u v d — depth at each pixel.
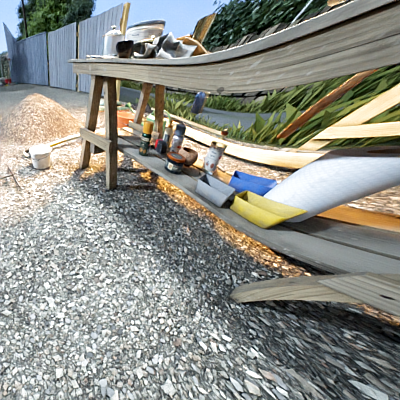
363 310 0.684
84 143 1.343
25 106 2.070
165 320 0.634
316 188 0.557
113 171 1.227
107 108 1.003
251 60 0.414
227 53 0.432
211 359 0.530
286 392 0.501
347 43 0.354
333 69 0.362
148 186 1.331
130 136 1.300
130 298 0.717
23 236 0.991
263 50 0.402
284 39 0.380
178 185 0.838
